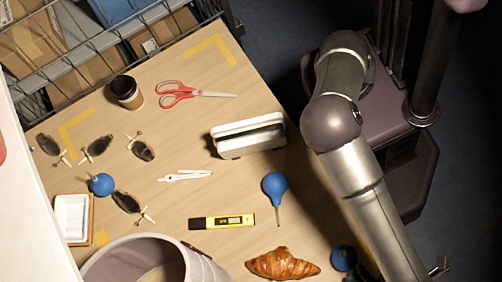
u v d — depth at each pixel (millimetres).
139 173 1246
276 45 2417
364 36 1363
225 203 1198
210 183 1227
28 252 641
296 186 1214
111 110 1342
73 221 1157
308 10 2510
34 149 1288
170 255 1078
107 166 1258
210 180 1231
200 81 1378
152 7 1479
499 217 1931
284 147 1268
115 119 1328
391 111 1247
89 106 1351
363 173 830
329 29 2447
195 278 910
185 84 1375
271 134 1184
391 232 828
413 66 1253
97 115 1336
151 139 1294
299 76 2325
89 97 1366
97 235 1162
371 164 843
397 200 1760
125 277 1057
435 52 974
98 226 1174
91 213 1157
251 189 1215
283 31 2455
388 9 1146
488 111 2180
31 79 1381
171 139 1292
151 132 1305
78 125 1322
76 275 628
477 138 2119
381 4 1170
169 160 1262
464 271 1833
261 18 2500
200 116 1323
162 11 1481
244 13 2521
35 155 1278
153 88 1373
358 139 846
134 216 1187
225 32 1456
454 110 2194
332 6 2515
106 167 1257
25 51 1310
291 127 1296
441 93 2241
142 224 1176
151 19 1469
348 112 844
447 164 2069
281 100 2268
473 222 1932
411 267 823
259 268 1077
